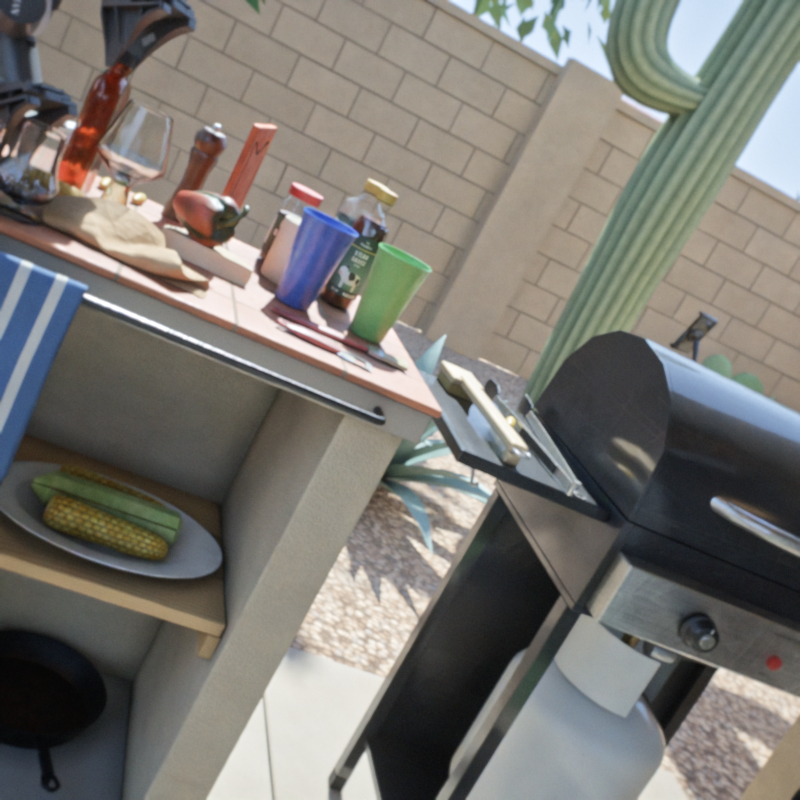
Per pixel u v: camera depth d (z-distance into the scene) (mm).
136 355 1718
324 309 1583
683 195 4898
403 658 1954
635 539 1481
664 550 1497
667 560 1505
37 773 1622
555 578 1578
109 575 1461
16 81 1261
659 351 1581
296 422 1588
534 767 1733
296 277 1471
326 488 1402
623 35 4716
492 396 1790
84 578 1425
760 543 1523
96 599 1869
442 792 1637
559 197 6533
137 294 1240
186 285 1294
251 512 1624
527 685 1561
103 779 1677
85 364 1709
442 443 3475
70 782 1638
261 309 1391
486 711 1853
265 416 1801
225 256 1447
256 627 1462
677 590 1471
